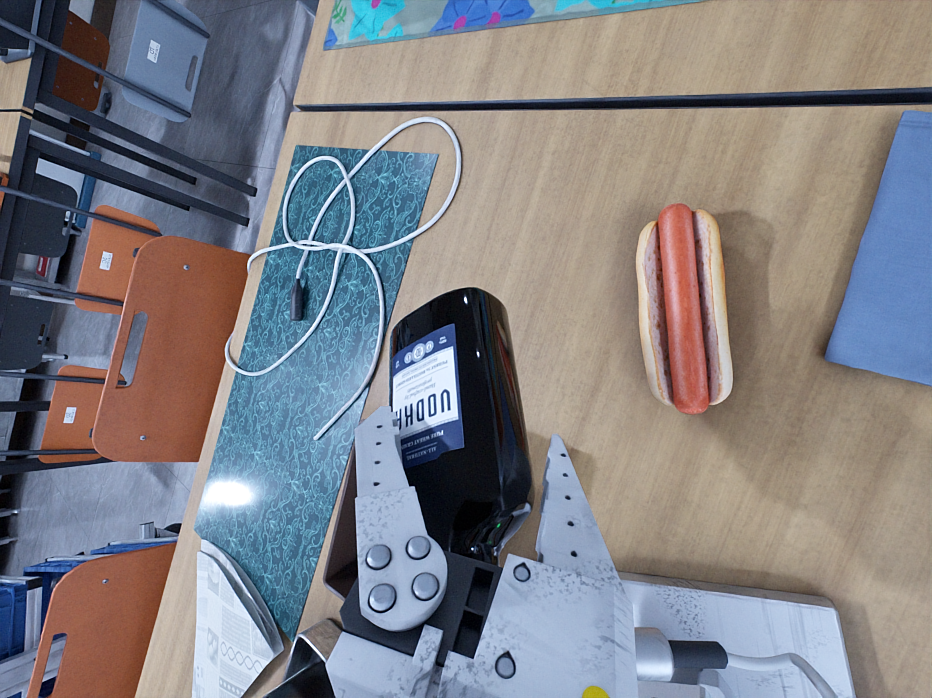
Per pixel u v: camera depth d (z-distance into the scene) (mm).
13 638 1064
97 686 699
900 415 216
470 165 372
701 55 281
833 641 210
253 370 517
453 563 107
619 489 284
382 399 403
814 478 232
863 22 238
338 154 468
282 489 468
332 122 479
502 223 350
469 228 367
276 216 521
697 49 282
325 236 467
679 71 287
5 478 3377
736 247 260
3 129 1332
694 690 207
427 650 87
